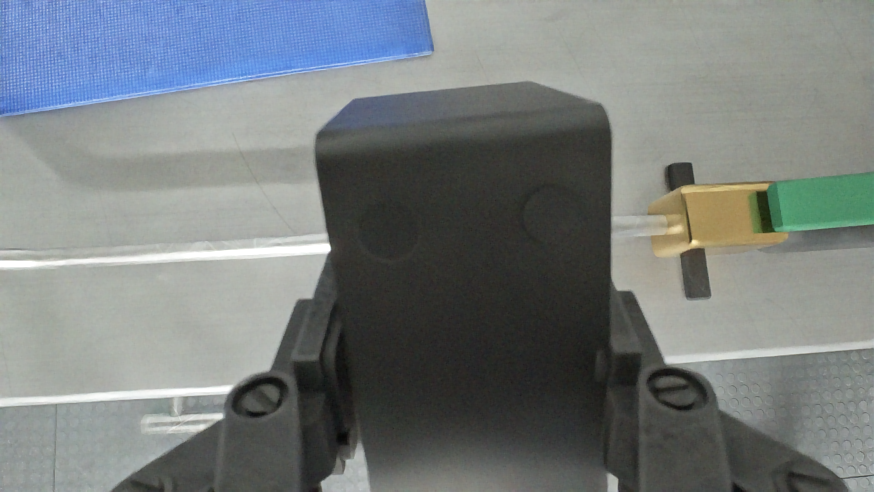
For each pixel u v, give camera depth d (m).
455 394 0.099
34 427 1.056
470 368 0.097
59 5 0.243
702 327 0.232
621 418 0.093
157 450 1.057
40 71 0.237
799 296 0.236
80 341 0.222
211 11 0.245
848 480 1.091
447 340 0.095
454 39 0.251
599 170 0.087
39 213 0.230
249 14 0.245
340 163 0.085
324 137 0.086
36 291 0.225
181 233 0.231
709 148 0.246
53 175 0.233
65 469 1.045
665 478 0.076
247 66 0.241
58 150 0.235
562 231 0.089
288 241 0.206
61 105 0.236
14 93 0.235
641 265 0.235
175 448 0.091
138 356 0.222
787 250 0.218
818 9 0.260
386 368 0.097
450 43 0.250
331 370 0.099
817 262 0.238
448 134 0.085
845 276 0.238
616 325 0.100
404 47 0.245
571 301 0.094
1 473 1.039
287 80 0.244
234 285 0.228
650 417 0.085
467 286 0.092
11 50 0.239
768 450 0.085
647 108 0.248
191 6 0.245
